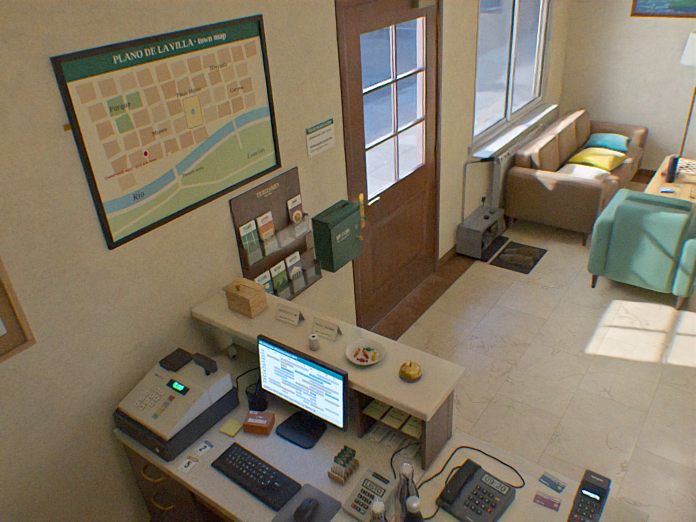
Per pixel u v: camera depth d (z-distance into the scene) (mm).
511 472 2068
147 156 2234
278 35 2649
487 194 5320
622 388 3451
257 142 2706
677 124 5817
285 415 2396
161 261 2433
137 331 2423
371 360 2168
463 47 4184
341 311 3732
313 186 3156
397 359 2170
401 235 4149
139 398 2331
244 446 2262
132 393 2365
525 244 5083
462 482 1951
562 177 4822
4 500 2110
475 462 2027
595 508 1758
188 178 2427
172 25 2183
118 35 2017
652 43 5629
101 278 2215
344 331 2346
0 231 1859
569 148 5527
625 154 5647
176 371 2405
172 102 2264
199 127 2405
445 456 2153
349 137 3291
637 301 4219
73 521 2396
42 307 2046
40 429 2161
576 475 2931
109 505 2537
